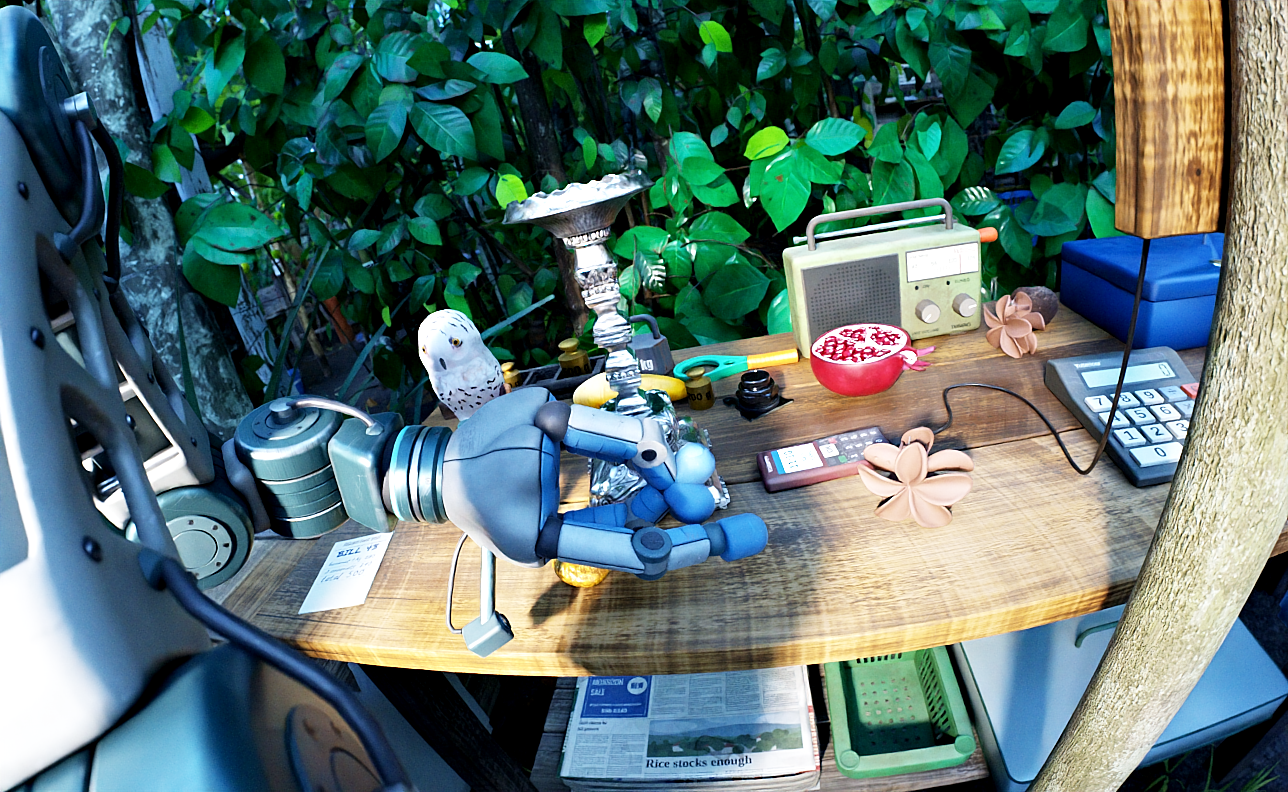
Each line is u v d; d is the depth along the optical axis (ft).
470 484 0.871
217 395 3.728
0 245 0.253
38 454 0.229
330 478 0.931
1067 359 1.382
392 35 3.220
